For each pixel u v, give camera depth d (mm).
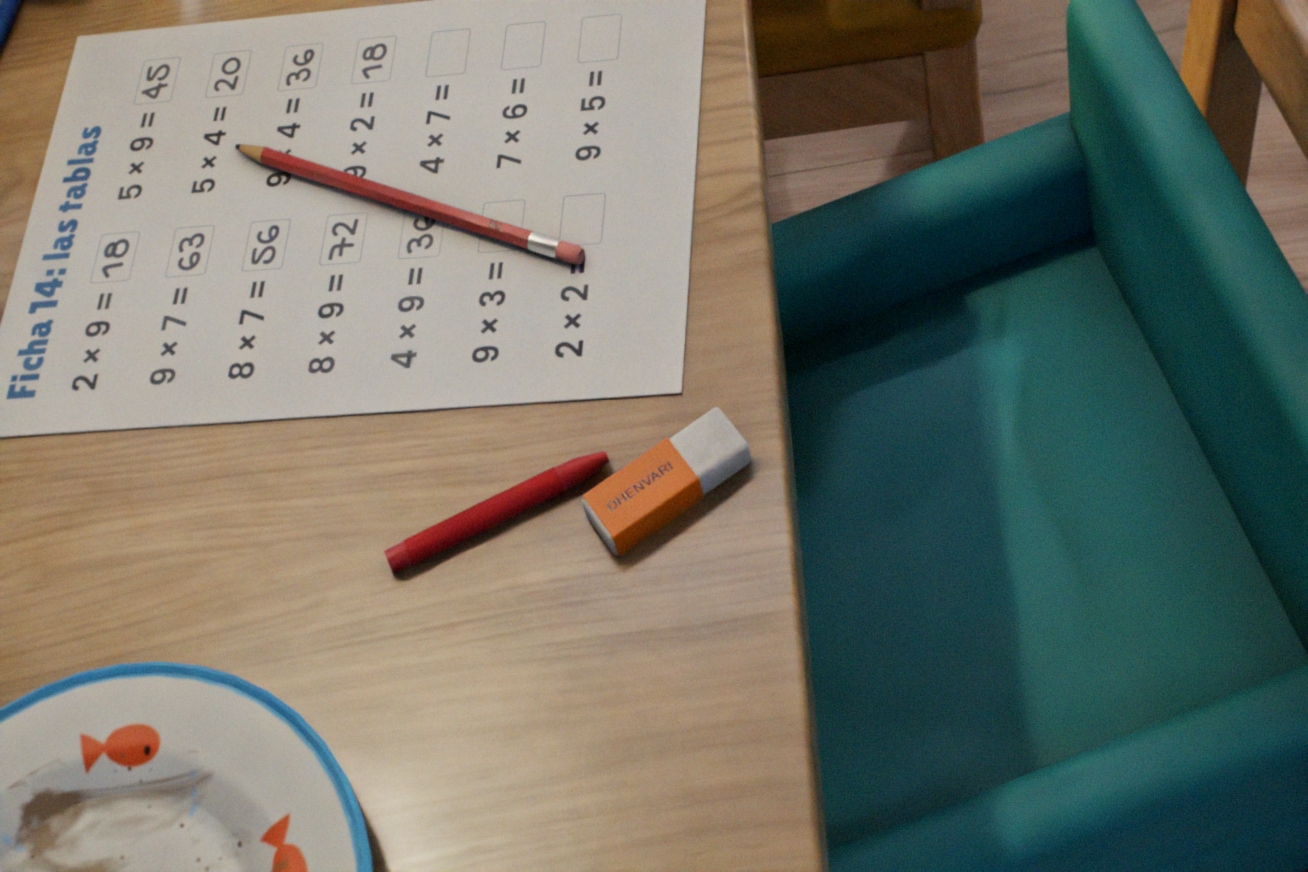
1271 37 1050
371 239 949
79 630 869
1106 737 975
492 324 911
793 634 809
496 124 971
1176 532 1023
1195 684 981
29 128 1028
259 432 906
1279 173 1839
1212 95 1128
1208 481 1035
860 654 1020
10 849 813
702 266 909
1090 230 1122
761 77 1396
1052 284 1112
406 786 805
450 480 875
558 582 840
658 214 926
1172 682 983
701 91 961
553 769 797
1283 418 911
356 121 988
